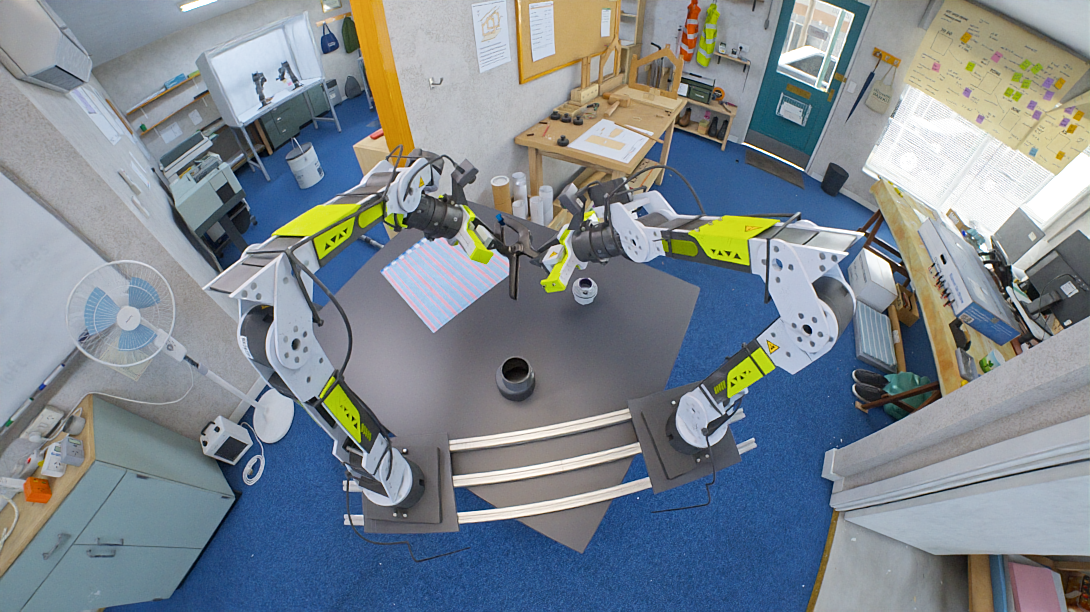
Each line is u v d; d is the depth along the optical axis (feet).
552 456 1.866
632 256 1.443
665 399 1.983
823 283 0.769
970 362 2.293
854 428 4.263
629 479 4.206
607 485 1.751
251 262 0.675
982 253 3.528
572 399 2.088
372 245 7.078
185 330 3.059
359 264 6.717
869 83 5.883
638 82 10.869
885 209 5.068
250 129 11.118
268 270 0.642
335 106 15.141
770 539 3.411
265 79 8.206
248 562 2.826
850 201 8.896
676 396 1.942
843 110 7.184
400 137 3.098
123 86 4.807
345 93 15.498
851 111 6.912
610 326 2.417
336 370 0.957
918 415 2.372
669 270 6.532
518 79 4.302
